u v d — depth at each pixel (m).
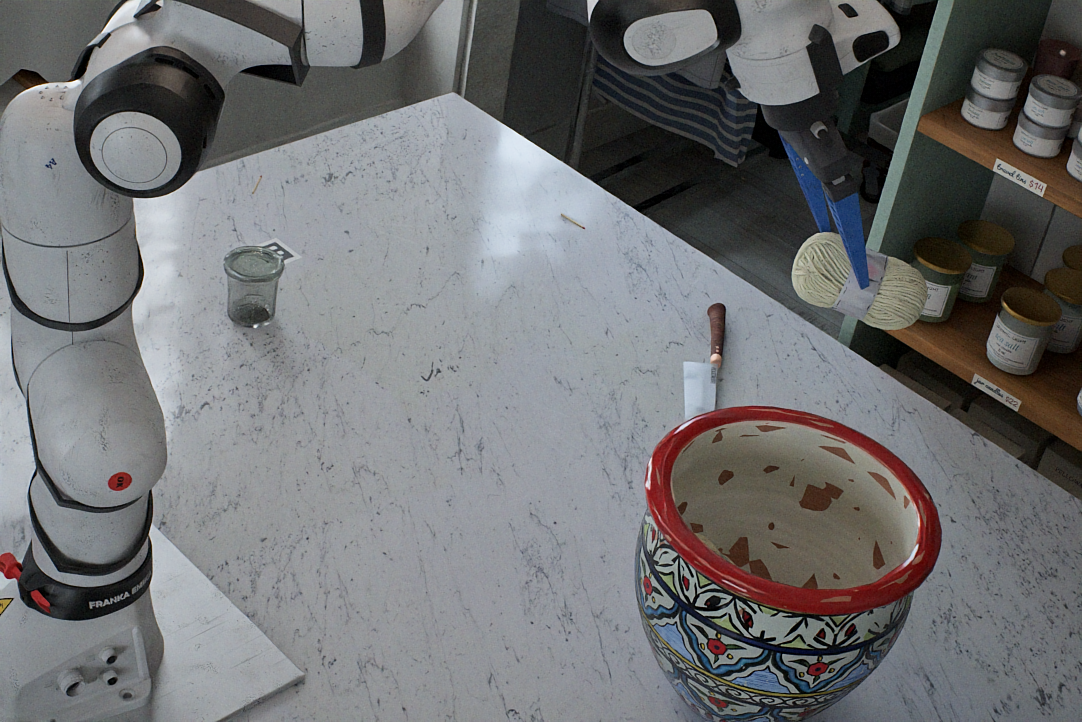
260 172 2.531
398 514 1.976
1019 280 2.518
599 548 1.980
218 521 1.922
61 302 1.409
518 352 2.264
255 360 2.167
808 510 1.849
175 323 2.205
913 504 1.708
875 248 2.351
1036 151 2.176
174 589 1.815
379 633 1.821
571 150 3.551
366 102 3.371
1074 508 2.170
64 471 1.439
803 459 1.811
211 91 1.278
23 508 1.891
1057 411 2.260
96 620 1.627
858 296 1.483
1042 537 2.114
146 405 1.471
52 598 1.608
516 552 1.954
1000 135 2.217
